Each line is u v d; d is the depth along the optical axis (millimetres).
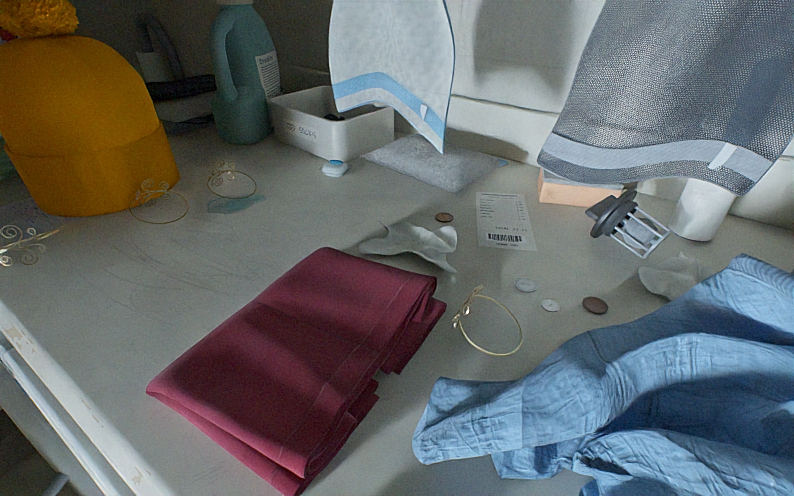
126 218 551
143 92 560
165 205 581
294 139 751
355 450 292
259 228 533
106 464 337
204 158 720
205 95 925
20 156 505
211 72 1112
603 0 555
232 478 275
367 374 325
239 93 735
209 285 439
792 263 480
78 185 525
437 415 303
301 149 754
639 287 442
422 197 608
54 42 486
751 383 271
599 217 477
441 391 316
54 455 644
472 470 281
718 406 275
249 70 735
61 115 483
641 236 468
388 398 327
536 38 625
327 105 864
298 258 480
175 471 279
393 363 342
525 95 675
